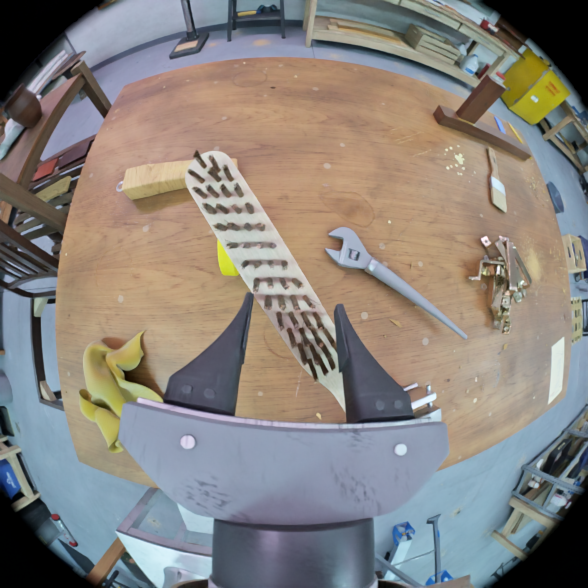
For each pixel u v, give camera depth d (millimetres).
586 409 1123
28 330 1001
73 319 344
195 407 94
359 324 375
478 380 378
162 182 343
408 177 411
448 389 373
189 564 335
